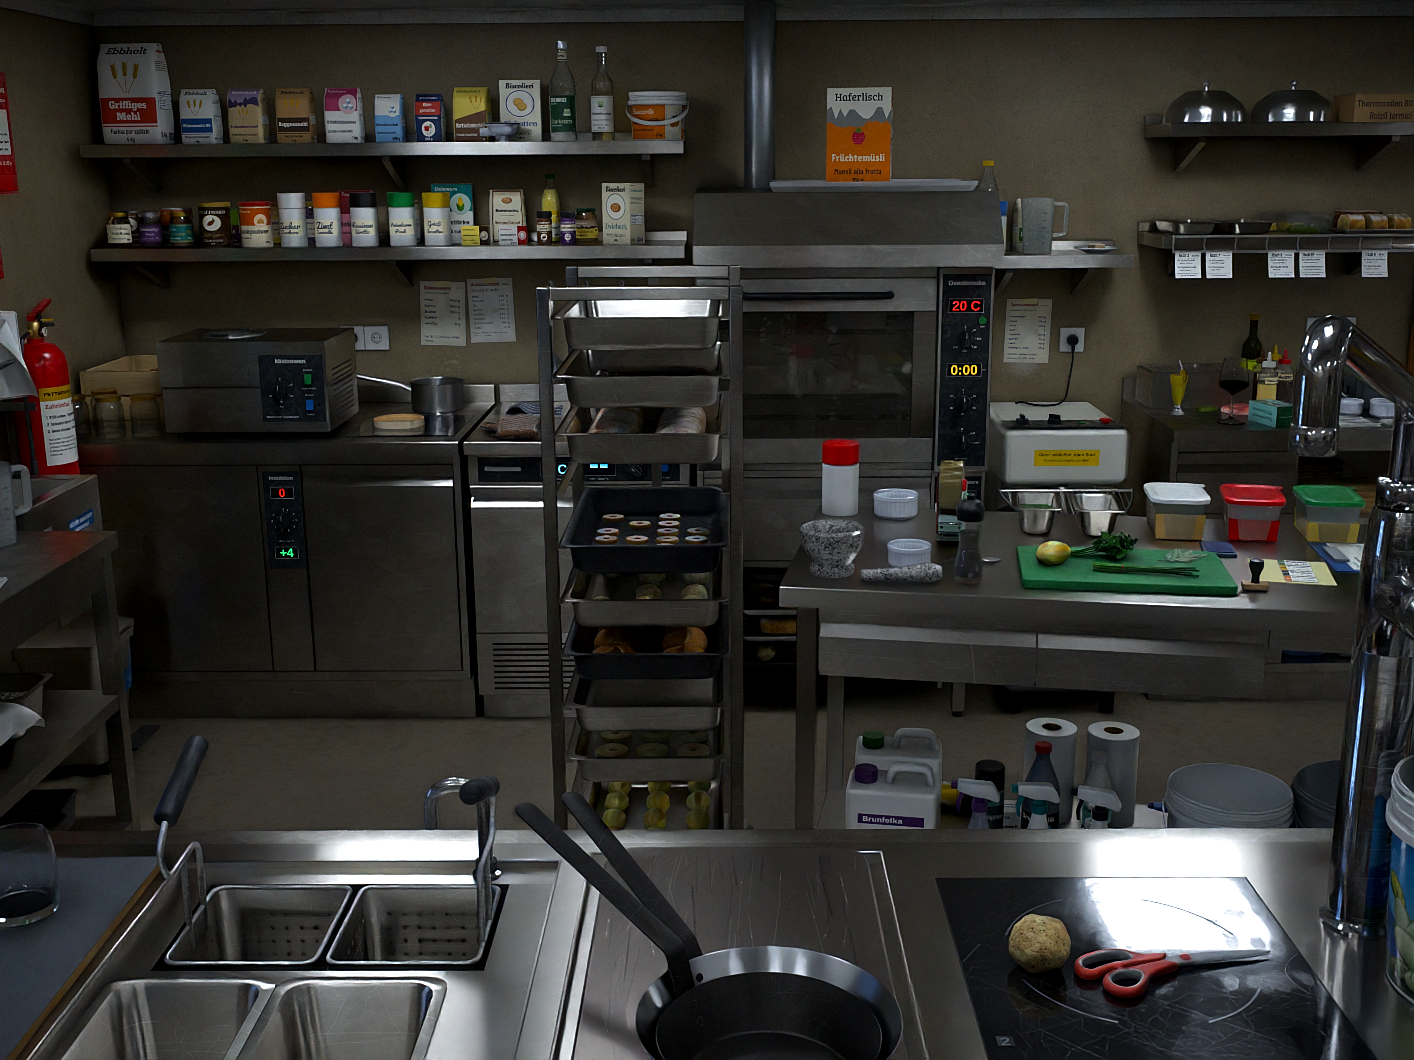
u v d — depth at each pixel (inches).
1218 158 191.69
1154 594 110.59
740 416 109.70
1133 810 135.01
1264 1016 56.55
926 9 187.38
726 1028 53.51
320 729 180.00
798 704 116.53
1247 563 118.73
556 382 199.55
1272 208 193.15
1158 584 110.76
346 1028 60.04
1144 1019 56.41
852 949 59.86
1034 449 179.76
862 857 67.69
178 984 59.90
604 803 134.75
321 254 184.04
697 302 128.08
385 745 174.97
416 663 179.01
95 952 61.45
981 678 113.29
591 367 128.70
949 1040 55.16
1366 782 60.71
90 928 62.69
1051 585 111.97
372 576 176.42
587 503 127.98
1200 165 191.92
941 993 58.25
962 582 114.03
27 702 123.31
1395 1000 57.56
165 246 188.65
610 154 192.27
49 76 176.76
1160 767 167.17
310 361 172.42
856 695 190.06
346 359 181.86
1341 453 200.34
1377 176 192.05
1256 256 194.66
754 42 182.33
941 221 162.60
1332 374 42.51
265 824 154.44
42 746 121.79
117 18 188.55
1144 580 111.70
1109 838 71.31
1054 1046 54.75
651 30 188.52
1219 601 108.75
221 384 173.19
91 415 183.62
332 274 196.34
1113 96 189.95
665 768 117.56
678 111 184.28
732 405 109.50
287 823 154.64
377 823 154.49
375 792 162.04
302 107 184.73
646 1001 51.68
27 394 157.08
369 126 191.70
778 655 185.99
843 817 137.13
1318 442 42.94
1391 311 196.23
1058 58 188.89
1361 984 58.68
